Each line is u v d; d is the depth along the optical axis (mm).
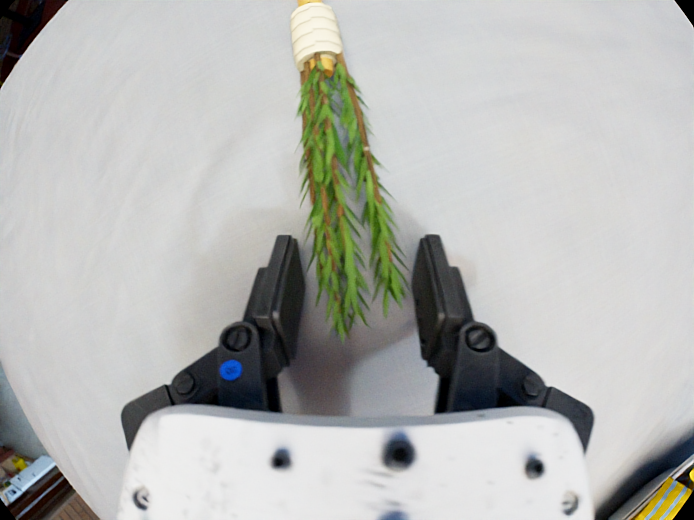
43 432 199
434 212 133
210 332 151
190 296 149
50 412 187
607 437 140
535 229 130
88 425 179
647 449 138
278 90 132
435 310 87
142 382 161
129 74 136
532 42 116
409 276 138
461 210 132
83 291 158
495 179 129
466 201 131
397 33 123
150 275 150
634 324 129
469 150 128
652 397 133
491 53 120
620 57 108
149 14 130
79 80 139
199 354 153
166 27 130
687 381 128
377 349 144
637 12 96
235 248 143
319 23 101
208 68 133
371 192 103
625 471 143
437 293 88
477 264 135
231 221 142
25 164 153
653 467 140
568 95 118
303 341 146
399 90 127
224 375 71
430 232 135
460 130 127
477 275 135
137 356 159
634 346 131
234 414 52
